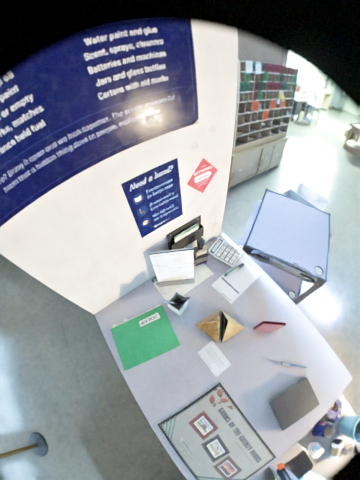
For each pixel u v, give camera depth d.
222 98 0.416
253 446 0.558
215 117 0.465
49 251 0.526
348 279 1.803
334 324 1.619
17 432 1.541
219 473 0.525
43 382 1.836
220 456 0.563
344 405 0.641
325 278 0.872
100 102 0.300
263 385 0.674
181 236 0.834
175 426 0.654
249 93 1.596
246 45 1.211
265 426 0.591
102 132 0.359
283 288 1.275
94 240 0.603
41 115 0.257
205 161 0.593
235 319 0.830
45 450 1.417
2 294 2.589
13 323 2.285
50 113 0.264
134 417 1.571
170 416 0.679
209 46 0.265
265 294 0.859
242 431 0.599
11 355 2.051
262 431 0.583
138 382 0.766
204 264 0.990
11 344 2.130
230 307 0.860
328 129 3.959
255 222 1.130
